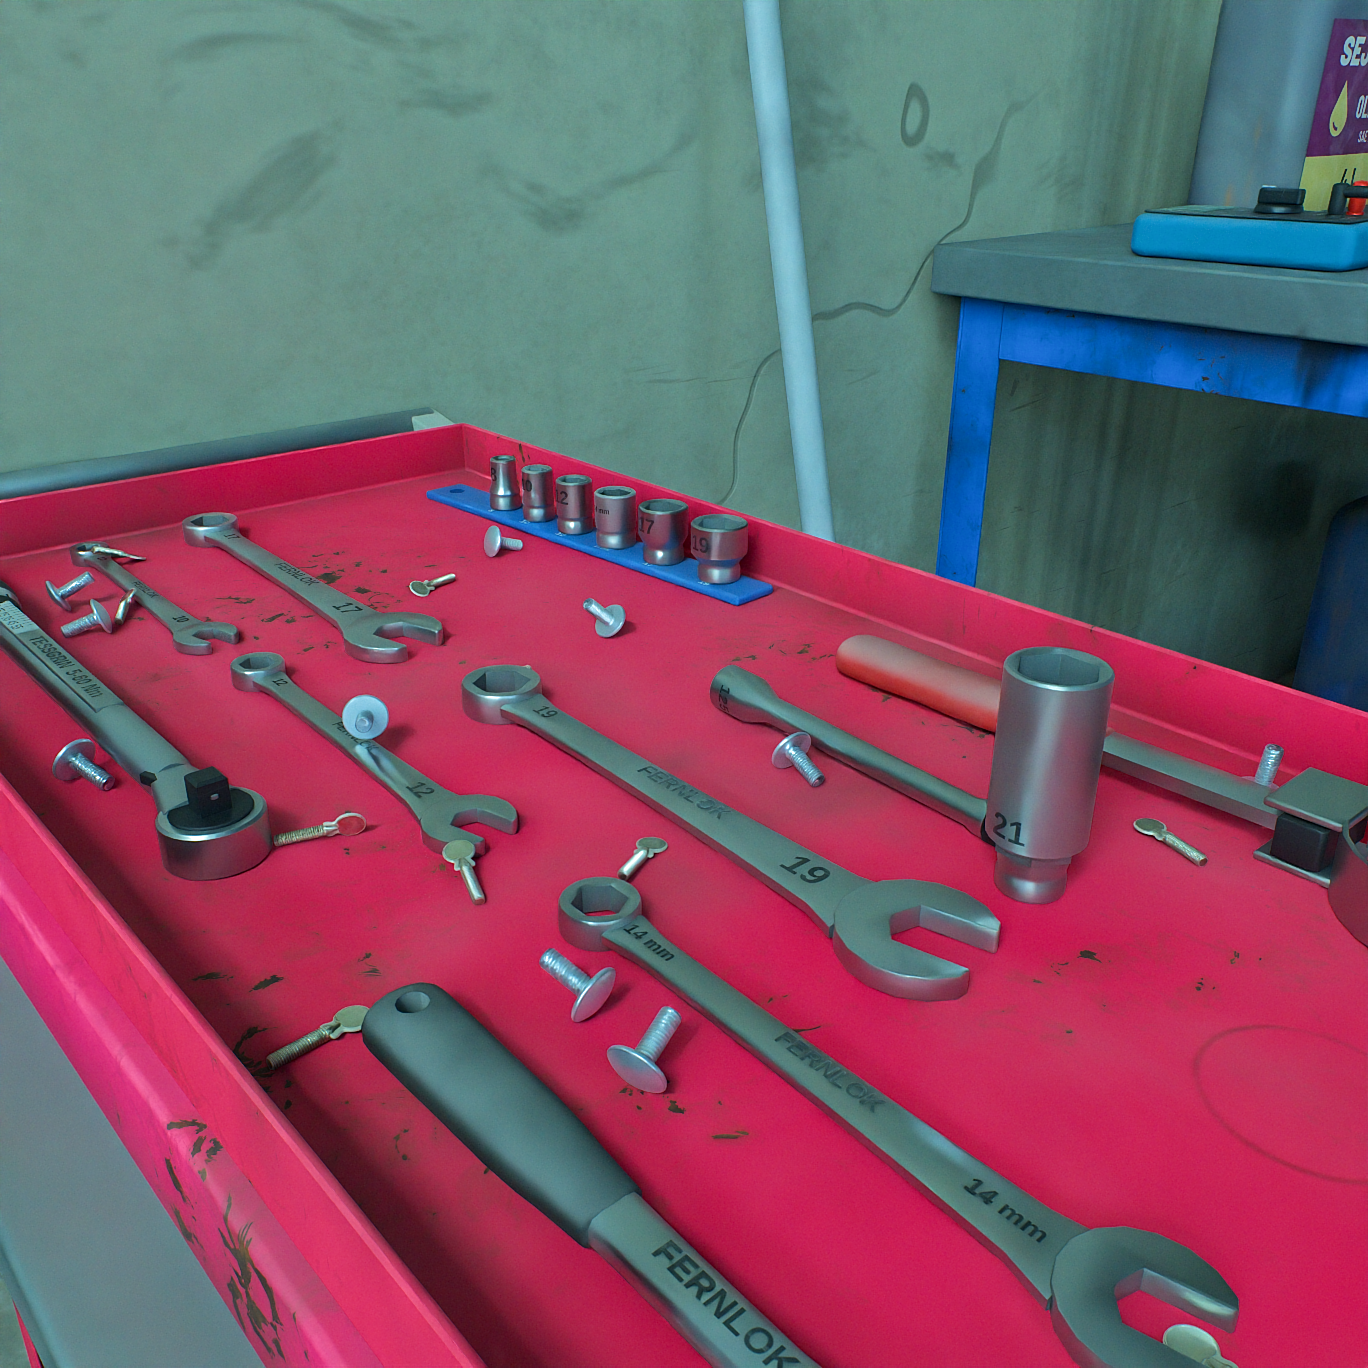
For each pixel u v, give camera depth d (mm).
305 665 528
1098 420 1404
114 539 677
